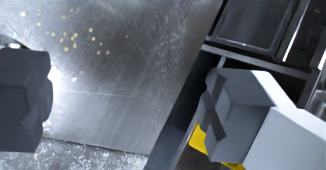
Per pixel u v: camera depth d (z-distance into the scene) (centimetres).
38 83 5.8
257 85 6.0
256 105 5.3
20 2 15.2
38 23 16.3
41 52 5.8
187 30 28.6
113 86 23.0
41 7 16.2
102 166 25.3
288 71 146.9
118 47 22.0
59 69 18.6
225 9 178.3
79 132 21.8
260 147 5.8
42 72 5.8
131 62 23.7
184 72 30.8
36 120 5.6
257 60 158.3
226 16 176.6
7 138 5.4
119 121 25.1
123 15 21.3
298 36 150.3
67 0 17.3
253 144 5.9
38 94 5.6
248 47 161.4
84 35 19.2
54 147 20.4
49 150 20.1
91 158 23.8
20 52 5.7
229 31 171.7
